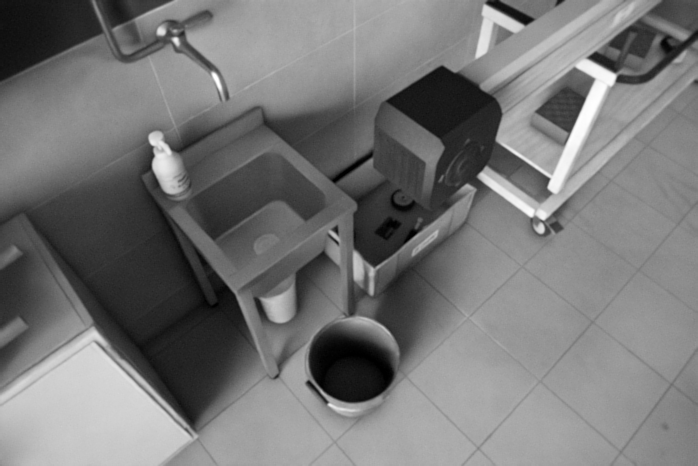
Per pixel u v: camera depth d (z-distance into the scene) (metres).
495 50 1.210
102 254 1.380
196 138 1.361
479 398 1.645
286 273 1.397
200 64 1.042
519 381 1.674
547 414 1.611
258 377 1.696
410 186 1.140
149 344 1.766
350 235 1.420
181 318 1.821
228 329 1.795
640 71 2.285
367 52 1.626
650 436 1.563
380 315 1.818
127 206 1.339
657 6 2.899
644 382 1.661
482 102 1.077
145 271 1.542
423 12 1.695
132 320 1.641
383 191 2.129
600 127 2.082
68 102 1.055
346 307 1.751
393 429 1.594
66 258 1.302
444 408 1.629
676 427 1.576
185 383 1.686
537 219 1.942
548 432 1.579
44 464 1.072
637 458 1.527
